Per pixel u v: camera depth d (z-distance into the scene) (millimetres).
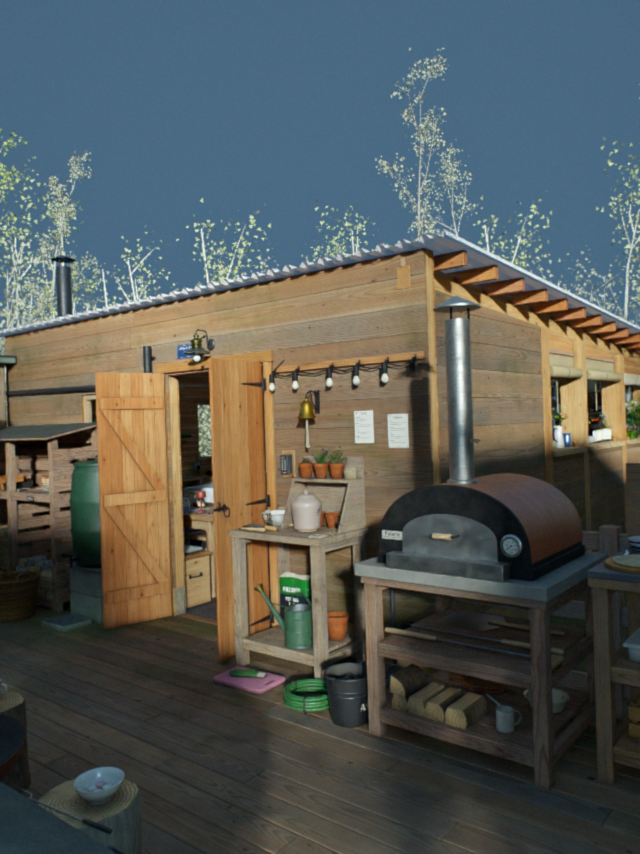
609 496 6952
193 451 9300
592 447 6469
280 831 2662
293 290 4848
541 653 2893
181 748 3374
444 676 3821
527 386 5384
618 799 2804
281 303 4926
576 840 2551
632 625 3342
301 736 3462
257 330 5081
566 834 2582
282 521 4551
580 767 3065
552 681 2972
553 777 2919
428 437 4198
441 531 3212
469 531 3123
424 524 3269
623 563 2934
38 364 7018
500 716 3126
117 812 2111
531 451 5415
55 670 4533
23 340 7190
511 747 2989
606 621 2914
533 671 2917
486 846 2526
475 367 4692
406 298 4272
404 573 3261
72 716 3796
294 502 4372
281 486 4964
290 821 2725
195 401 9346
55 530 5924
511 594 2929
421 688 3496
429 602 4215
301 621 4240
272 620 5003
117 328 6154
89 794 2119
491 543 3057
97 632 5345
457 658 3156
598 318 6332
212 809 2831
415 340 4240
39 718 3783
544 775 2897
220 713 3770
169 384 5749
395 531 3379
